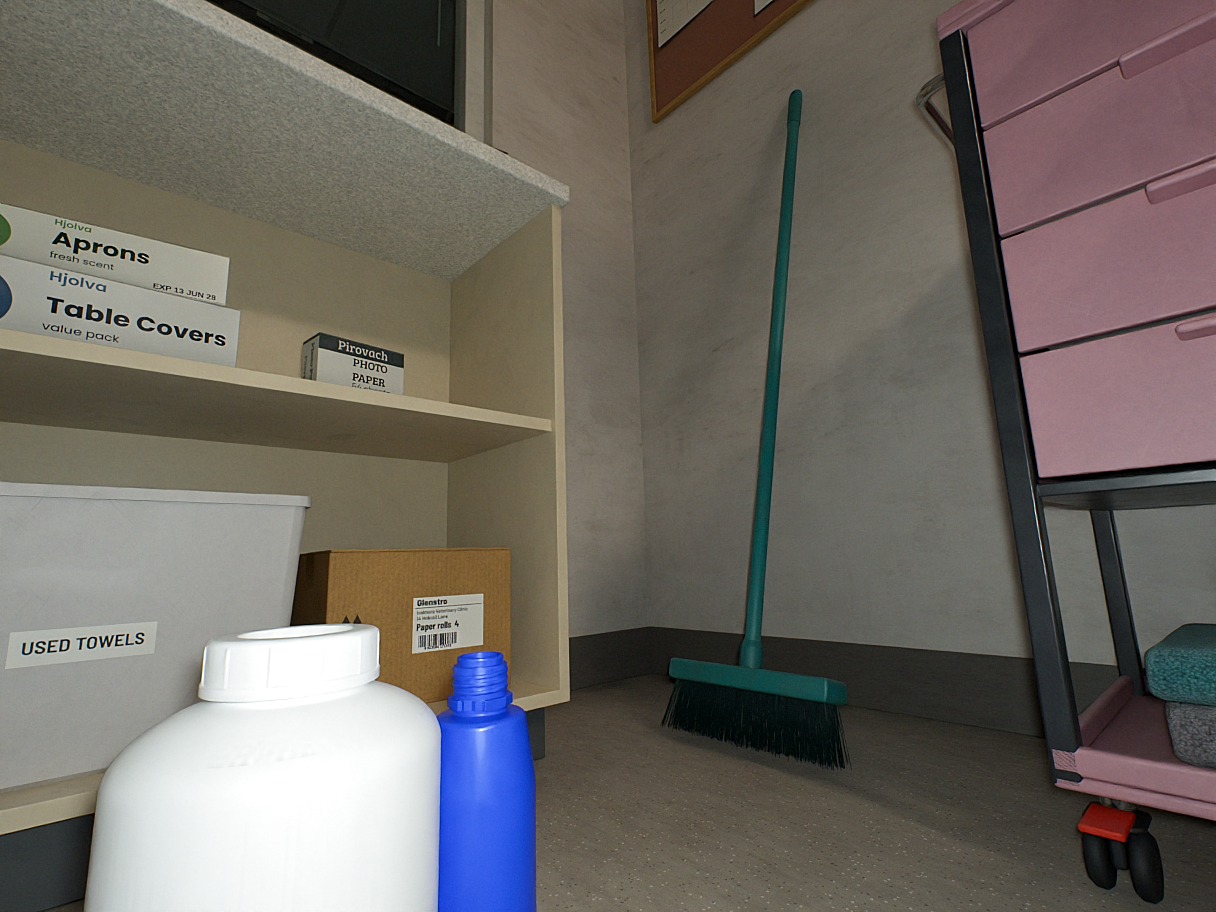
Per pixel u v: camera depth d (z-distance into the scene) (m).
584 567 1.338
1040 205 0.546
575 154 1.528
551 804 0.671
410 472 1.082
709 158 1.449
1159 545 0.781
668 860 0.538
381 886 0.232
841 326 1.147
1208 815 0.428
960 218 1.004
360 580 0.734
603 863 0.537
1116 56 0.515
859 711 1.020
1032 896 0.466
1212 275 0.457
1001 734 0.871
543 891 0.495
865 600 1.062
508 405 0.991
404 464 1.076
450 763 0.310
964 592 0.946
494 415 0.826
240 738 0.228
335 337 0.773
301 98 0.725
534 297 0.962
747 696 0.816
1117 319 0.497
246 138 0.789
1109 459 0.492
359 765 0.233
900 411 1.048
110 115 0.743
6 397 0.638
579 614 1.308
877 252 1.107
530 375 0.949
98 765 0.531
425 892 0.256
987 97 0.589
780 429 1.226
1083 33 0.534
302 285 1.004
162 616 0.572
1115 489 0.492
